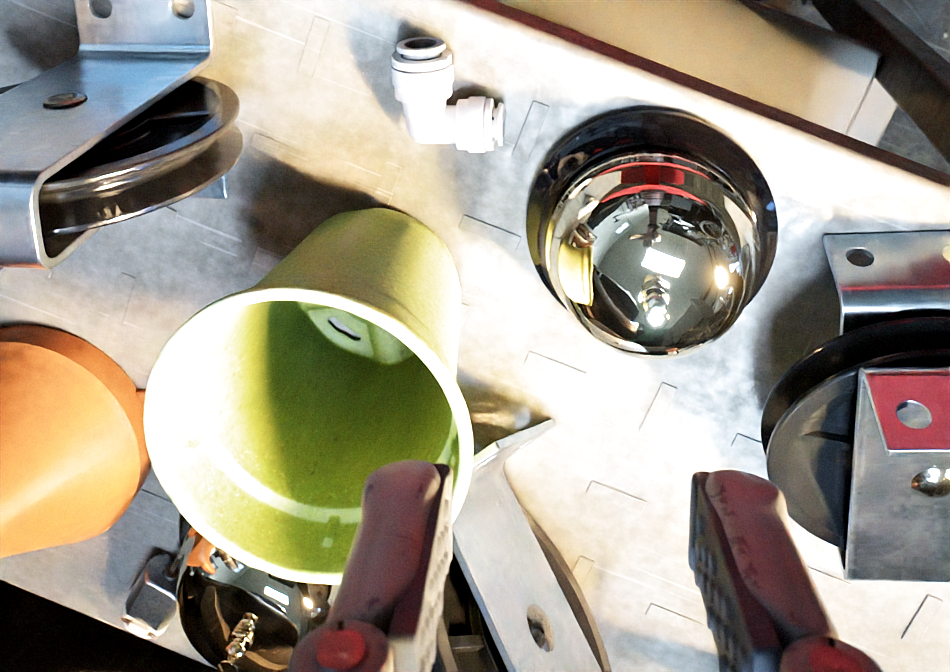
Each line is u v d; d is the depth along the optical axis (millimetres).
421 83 304
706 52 597
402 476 143
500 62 321
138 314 361
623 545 358
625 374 341
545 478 355
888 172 314
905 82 542
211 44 328
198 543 343
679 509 351
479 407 352
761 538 131
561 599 330
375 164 335
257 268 350
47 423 342
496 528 326
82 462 345
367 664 108
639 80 316
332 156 336
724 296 283
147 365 365
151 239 353
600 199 290
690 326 284
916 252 307
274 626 329
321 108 332
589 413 347
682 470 348
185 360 274
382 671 108
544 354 344
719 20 591
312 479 299
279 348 328
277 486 293
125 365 367
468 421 255
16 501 329
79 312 364
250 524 281
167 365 262
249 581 328
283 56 330
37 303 365
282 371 324
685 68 601
